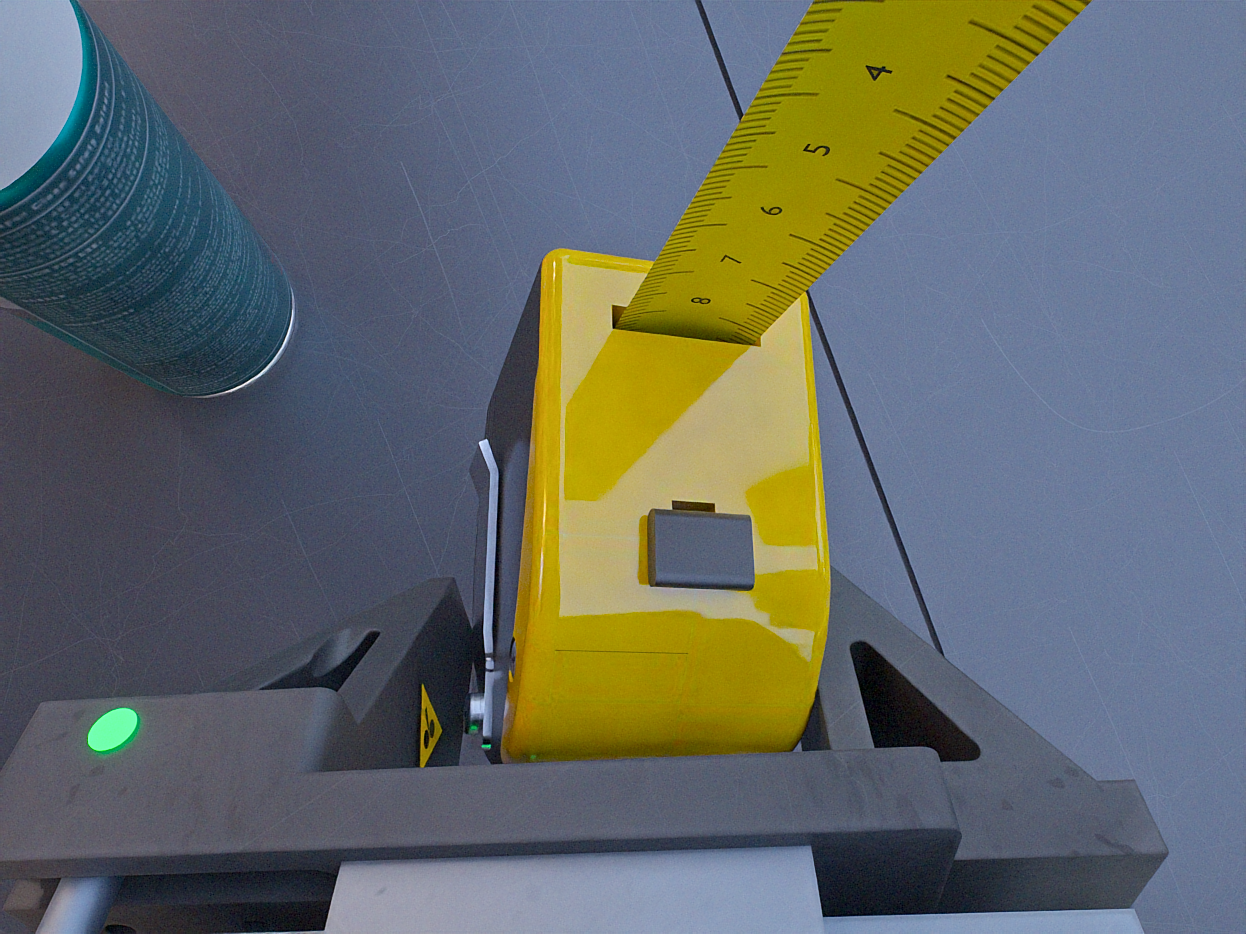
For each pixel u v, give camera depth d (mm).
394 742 99
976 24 65
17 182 153
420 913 70
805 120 75
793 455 109
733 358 111
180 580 284
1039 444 319
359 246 307
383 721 96
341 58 317
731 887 69
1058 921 69
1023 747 99
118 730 83
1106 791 94
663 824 71
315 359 299
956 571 308
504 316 308
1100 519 316
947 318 323
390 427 298
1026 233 332
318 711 83
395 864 73
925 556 308
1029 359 324
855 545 306
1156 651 311
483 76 321
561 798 73
